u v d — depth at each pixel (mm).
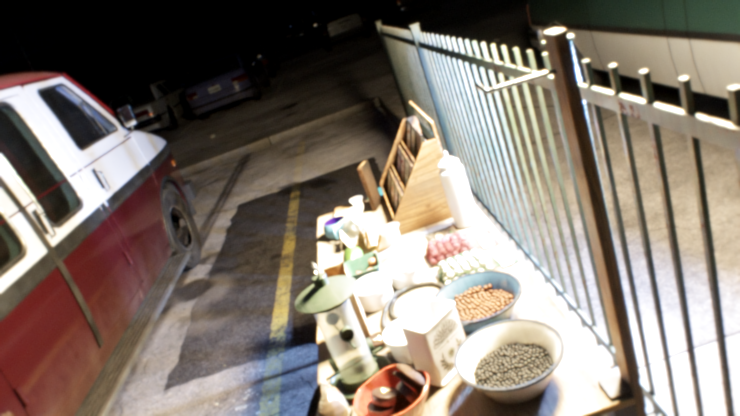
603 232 935
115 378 2836
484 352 1242
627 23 3888
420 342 1212
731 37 2879
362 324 1485
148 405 3054
